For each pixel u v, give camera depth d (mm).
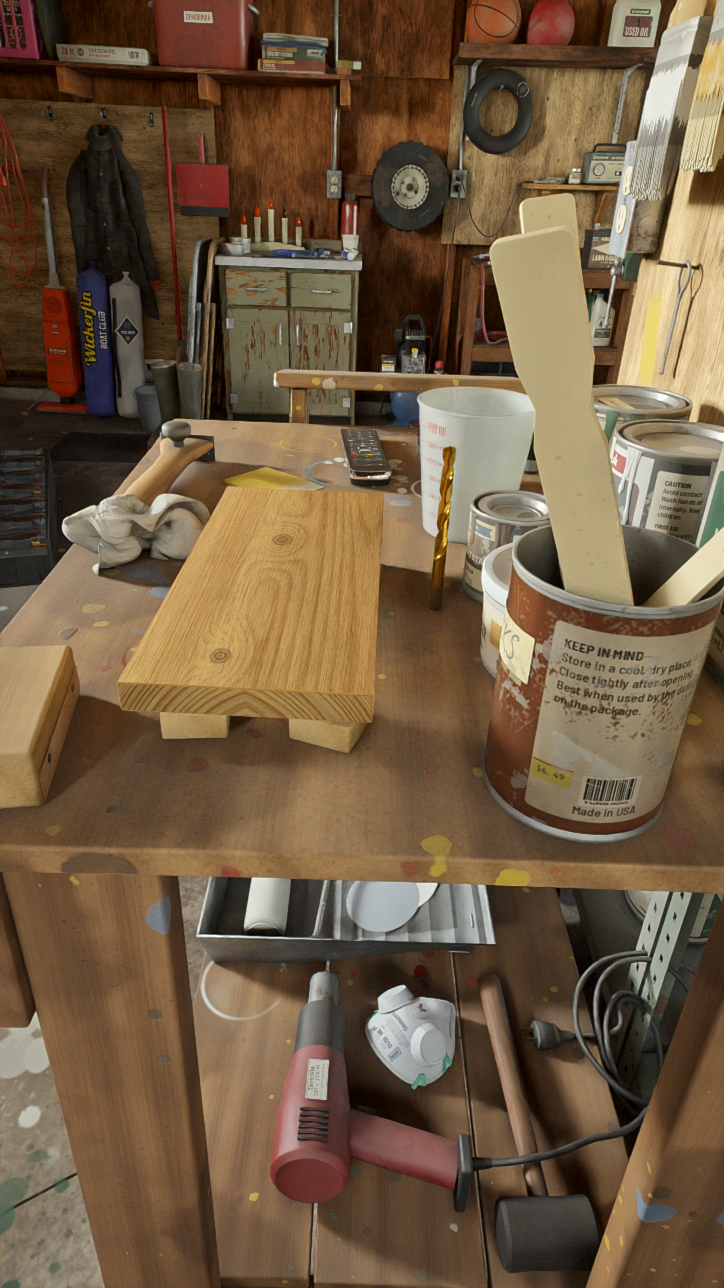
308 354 3949
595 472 308
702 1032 518
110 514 673
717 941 500
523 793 422
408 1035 931
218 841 411
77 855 406
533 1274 778
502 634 416
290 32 3677
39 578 2534
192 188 3929
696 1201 603
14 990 479
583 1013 1016
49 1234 1004
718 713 526
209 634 479
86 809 429
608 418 729
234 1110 899
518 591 388
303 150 3983
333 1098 840
